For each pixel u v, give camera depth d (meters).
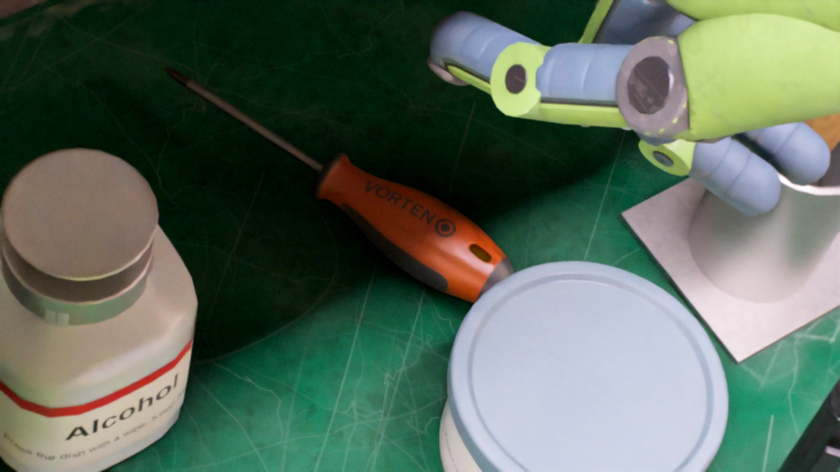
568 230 0.783
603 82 0.472
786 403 0.759
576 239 0.781
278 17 0.813
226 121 0.784
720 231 0.757
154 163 0.769
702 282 0.776
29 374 0.640
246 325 0.740
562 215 0.786
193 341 0.734
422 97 0.804
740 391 0.758
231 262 0.753
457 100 0.806
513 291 0.708
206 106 0.786
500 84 0.495
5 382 0.651
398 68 0.809
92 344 0.643
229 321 0.740
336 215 0.770
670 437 0.690
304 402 0.728
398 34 0.818
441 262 0.741
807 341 0.774
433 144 0.793
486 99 0.808
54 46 0.789
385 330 0.748
